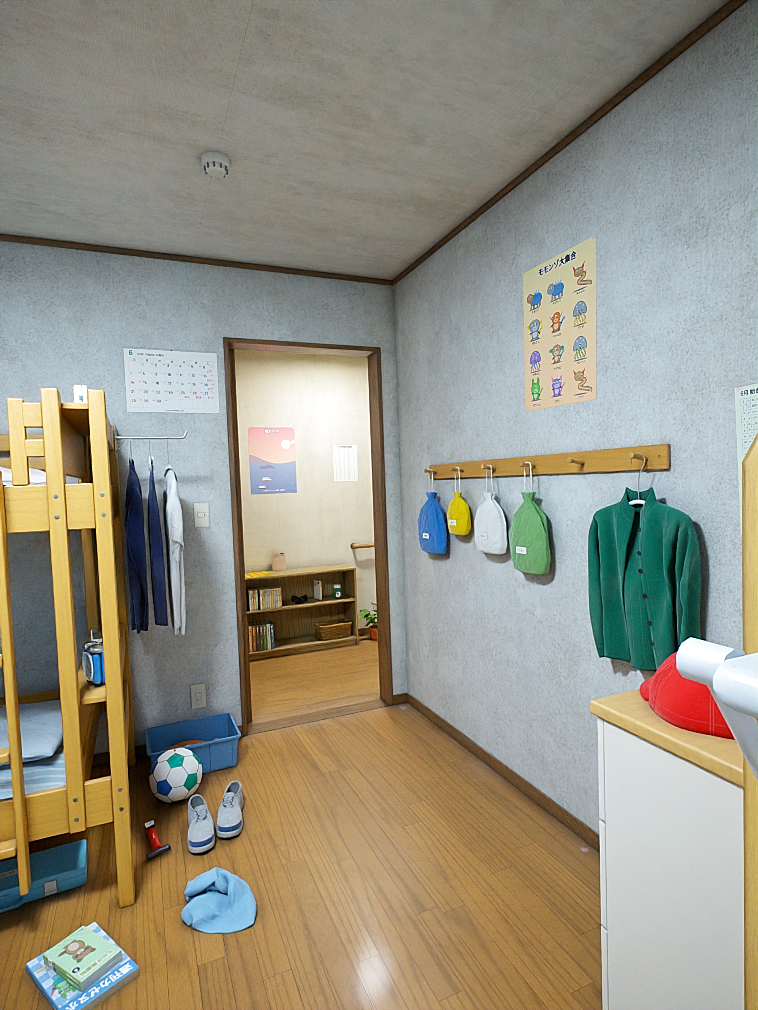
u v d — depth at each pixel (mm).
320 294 2987
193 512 2768
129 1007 1396
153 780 2244
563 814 2061
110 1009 1392
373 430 3213
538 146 1921
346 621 4574
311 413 4512
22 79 1525
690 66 1462
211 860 1937
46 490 1625
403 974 1461
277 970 1487
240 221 2383
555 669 2069
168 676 2745
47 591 2531
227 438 2821
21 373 2467
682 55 1481
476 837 2010
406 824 2101
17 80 1528
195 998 1414
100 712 2559
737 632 1426
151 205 2222
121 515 2641
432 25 1394
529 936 1568
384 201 2258
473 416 2479
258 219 2371
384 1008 1369
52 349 2510
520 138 1872
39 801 1643
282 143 1852
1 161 1895
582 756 1964
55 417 1618
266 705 3295
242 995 1418
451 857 1908
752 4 1313
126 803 1724
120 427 2628
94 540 2600
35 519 1617
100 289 2578
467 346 2494
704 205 1447
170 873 1879
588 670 1915
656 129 1564
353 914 1671
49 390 1610
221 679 2846
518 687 2282
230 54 1464
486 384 2376
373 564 4765
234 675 2871
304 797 2308
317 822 2134
